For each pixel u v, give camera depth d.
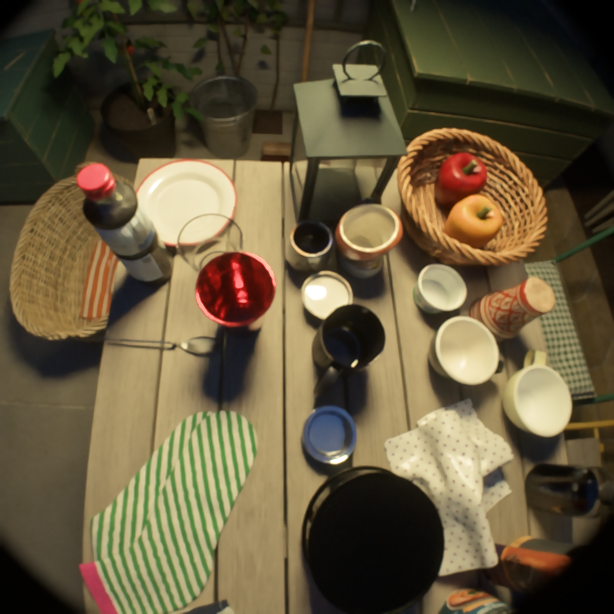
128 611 0.347
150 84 1.153
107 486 0.405
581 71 0.842
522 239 0.521
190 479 0.411
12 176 1.172
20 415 1.065
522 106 0.821
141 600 0.354
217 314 0.460
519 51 0.825
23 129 0.998
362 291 0.536
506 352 0.519
